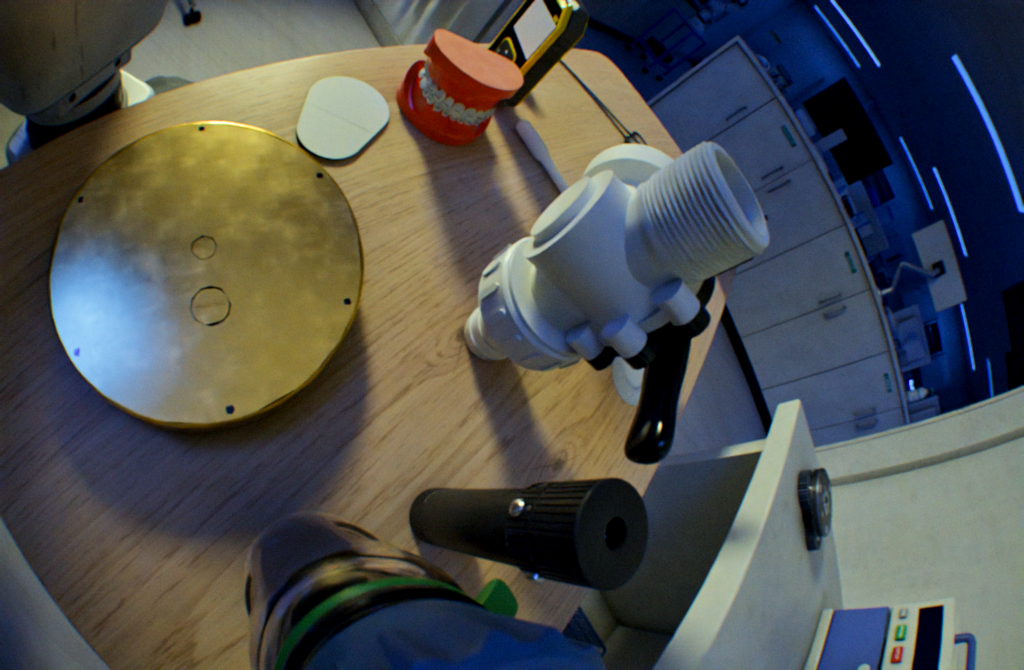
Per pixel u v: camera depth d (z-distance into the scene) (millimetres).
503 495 133
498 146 301
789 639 284
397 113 253
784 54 4668
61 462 97
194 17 949
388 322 205
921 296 4486
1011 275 1627
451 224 249
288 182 173
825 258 1799
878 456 760
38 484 87
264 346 148
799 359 2101
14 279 96
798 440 398
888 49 2283
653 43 3335
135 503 113
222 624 116
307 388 172
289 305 159
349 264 181
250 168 163
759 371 2329
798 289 1980
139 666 86
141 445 122
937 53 1349
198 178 147
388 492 178
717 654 210
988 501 379
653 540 681
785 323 2105
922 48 1543
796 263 1940
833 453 916
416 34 1327
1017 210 1195
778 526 310
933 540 447
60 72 106
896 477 678
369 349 195
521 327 170
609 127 435
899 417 1664
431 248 234
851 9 2513
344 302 174
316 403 172
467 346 228
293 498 153
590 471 252
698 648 210
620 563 98
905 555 482
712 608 239
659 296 135
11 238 96
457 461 203
